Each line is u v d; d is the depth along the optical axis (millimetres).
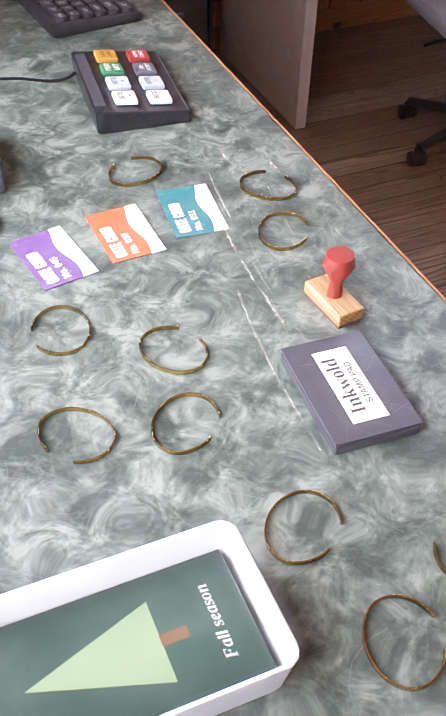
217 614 480
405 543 538
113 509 556
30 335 677
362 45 3092
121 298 711
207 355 662
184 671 455
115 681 451
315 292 694
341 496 565
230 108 952
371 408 602
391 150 2556
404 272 739
